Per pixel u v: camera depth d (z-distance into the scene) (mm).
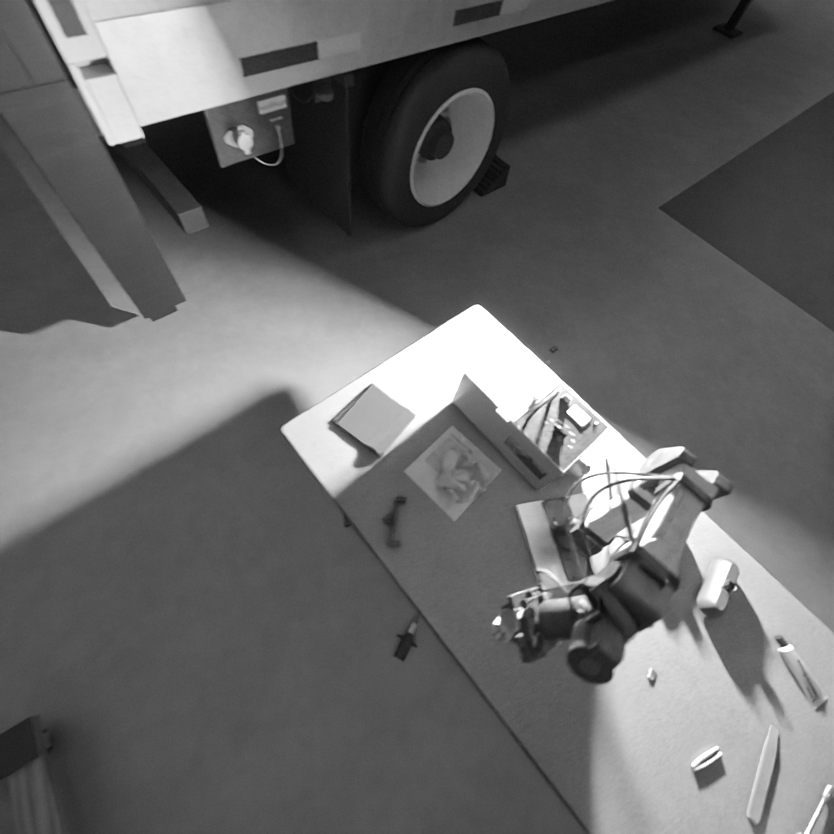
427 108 1887
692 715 896
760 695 931
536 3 1849
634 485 763
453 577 966
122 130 1191
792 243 3039
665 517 600
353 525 994
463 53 1837
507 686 878
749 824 820
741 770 860
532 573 993
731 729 893
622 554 579
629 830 793
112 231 1373
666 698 905
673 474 649
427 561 976
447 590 951
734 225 3053
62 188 1200
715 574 1014
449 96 1934
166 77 1170
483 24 1744
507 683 881
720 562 1029
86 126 1136
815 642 1001
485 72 1962
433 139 2203
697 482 630
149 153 1787
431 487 1061
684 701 907
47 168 1146
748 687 936
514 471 1111
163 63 1144
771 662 967
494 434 1094
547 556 1003
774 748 882
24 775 1169
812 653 988
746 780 853
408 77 1828
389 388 1182
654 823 802
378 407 1143
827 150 3794
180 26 1111
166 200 1670
